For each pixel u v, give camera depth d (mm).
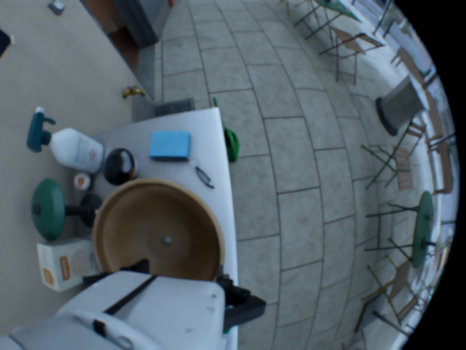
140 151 500
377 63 1106
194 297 103
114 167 434
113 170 434
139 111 1160
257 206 1270
